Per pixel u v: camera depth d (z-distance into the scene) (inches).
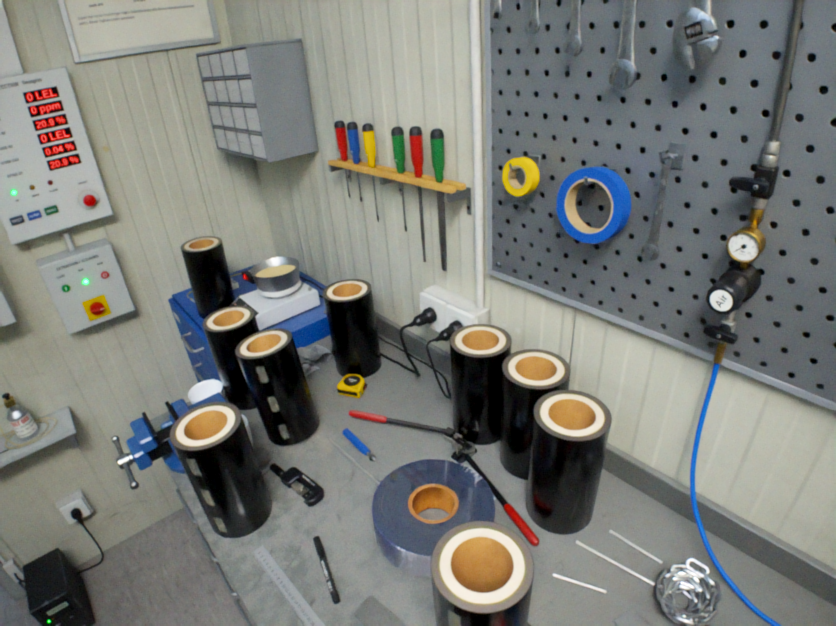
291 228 68.74
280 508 37.50
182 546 74.50
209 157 65.21
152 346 68.92
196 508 37.87
